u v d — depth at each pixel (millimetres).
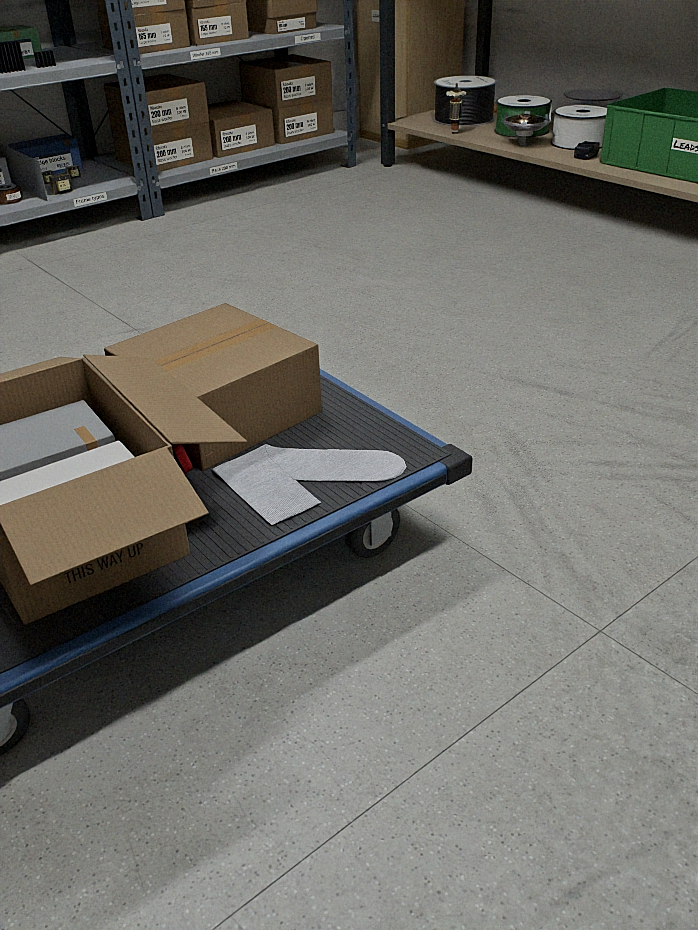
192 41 2816
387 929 898
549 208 2834
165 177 2851
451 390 1843
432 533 1440
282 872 953
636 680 1164
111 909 926
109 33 2753
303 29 3033
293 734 1107
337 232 2706
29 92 2902
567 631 1243
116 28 2587
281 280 2390
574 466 1591
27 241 2722
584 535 1423
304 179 3206
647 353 1956
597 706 1130
